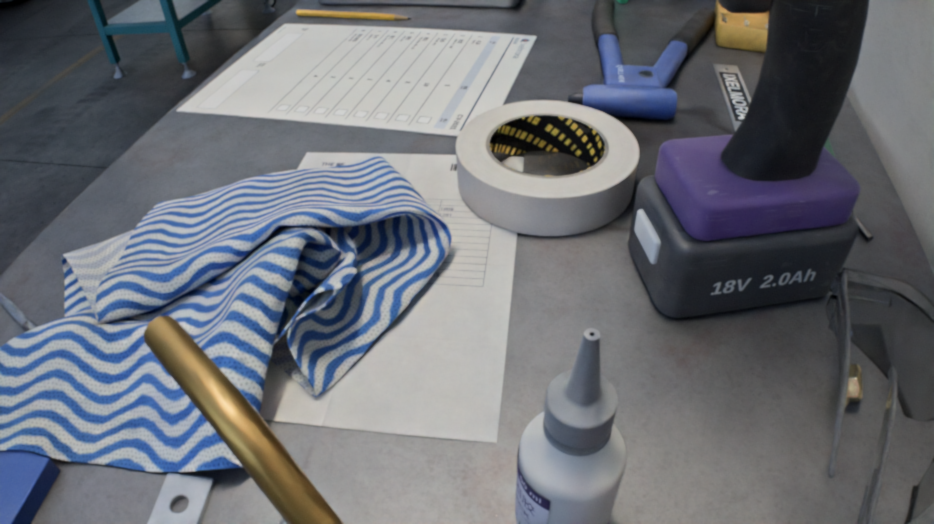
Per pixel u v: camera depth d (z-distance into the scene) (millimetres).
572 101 485
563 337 322
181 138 505
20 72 2965
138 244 373
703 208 280
